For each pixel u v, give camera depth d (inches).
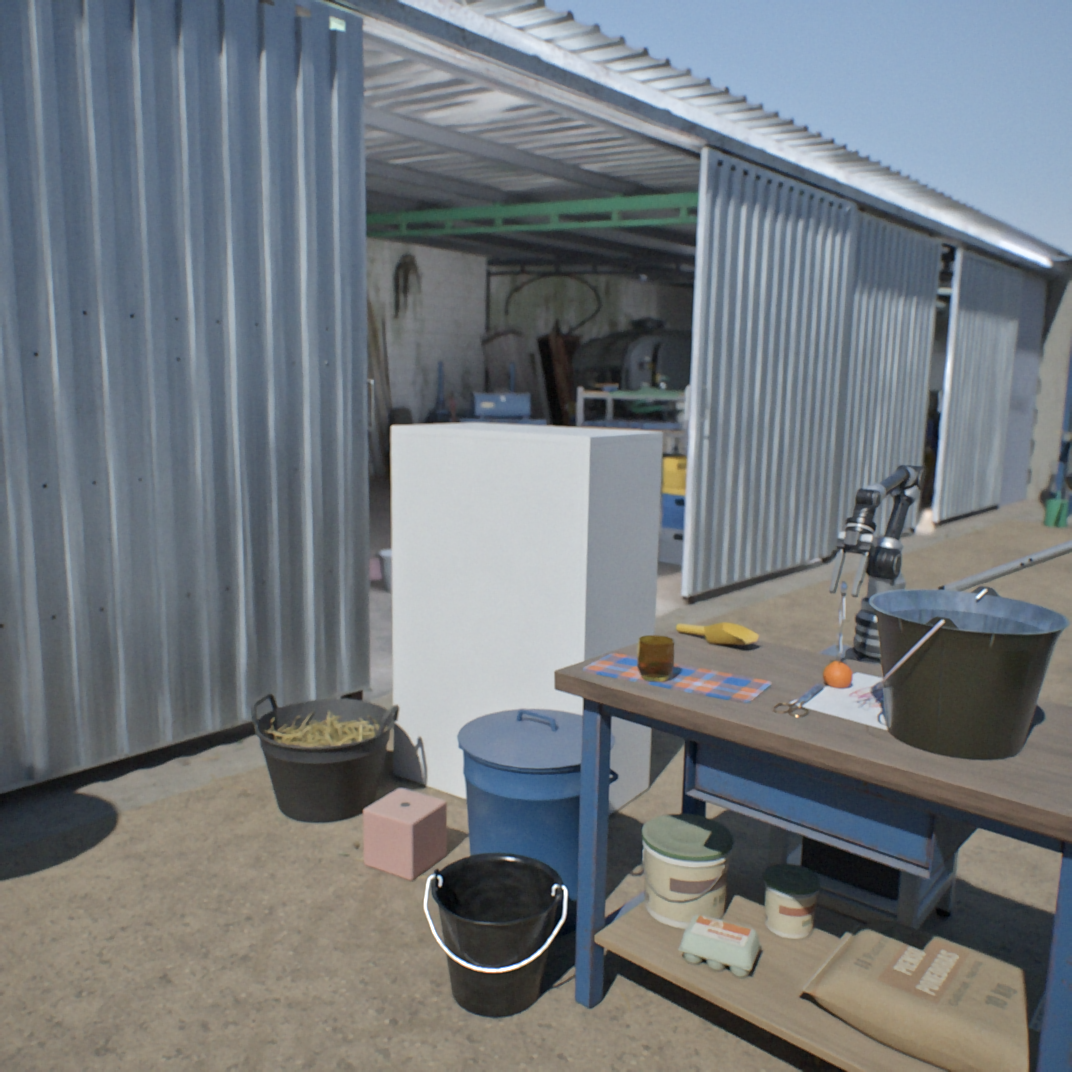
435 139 268.04
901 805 65.79
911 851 65.67
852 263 295.92
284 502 145.91
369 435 534.15
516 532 116.47
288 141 139.88
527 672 118.19
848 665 84.05
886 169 288.72
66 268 117.80
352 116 147.73
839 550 86.79
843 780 66.16
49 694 123.56
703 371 233.54
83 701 126.10
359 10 148.54
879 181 306.91
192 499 135.35
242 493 140.23
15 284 114.53
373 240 544.61
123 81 121.12
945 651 61.44
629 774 126.22
